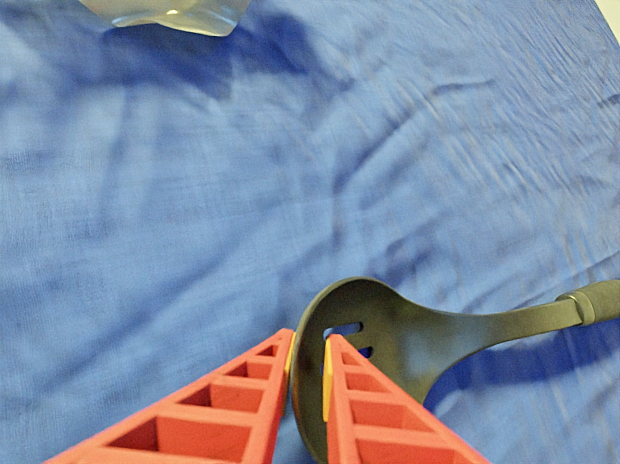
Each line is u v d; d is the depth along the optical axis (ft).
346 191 0.535
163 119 0.441
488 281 0.611
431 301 0.539
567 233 0.776
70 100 0.398
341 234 0.505
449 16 0.854
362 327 0.451
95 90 0.414
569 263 0.741
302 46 0.593
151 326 0.362
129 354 0.346
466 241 0.619
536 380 0.586
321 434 0.314
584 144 0.960
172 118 0.446
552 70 1.025
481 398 0.522
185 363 0.365
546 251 0.718
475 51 0.856
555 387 0.601
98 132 0.401
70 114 0.393
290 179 0.496
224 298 0.404
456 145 0.698
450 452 0.185
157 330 0.363
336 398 0.225
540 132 0.870
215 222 0.428
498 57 0.900
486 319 0.501
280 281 0.441
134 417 0.185
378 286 0.443
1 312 0.314
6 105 0.368
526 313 0.520
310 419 0.305
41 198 0.355
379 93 0.644
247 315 0.409
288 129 0.523
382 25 0.717
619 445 0.626
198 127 0.459
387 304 0.473
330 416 0.245
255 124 0.500
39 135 0.373
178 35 0.490
